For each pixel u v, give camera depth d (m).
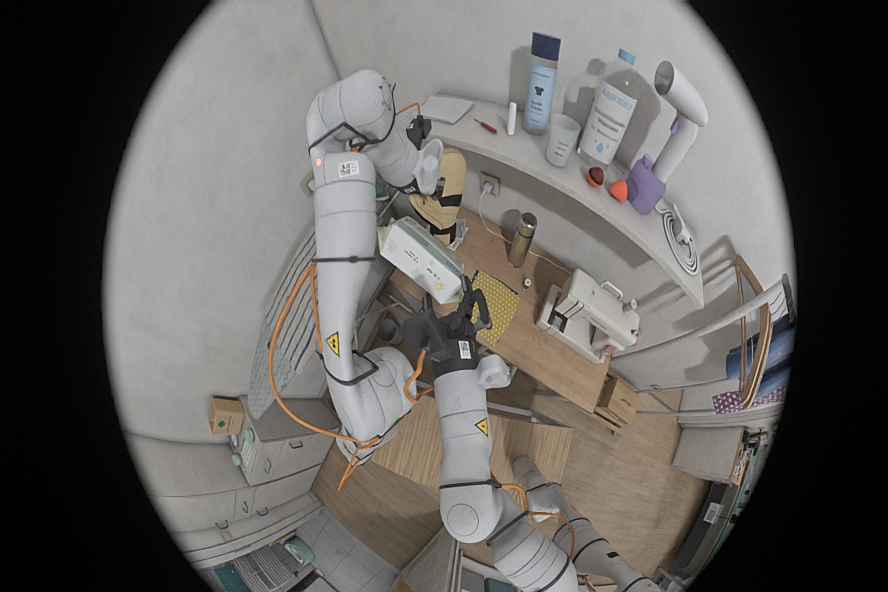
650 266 0.461
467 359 0.273
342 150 0.192
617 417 0.972
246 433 0.545
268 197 0.575
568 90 0.291
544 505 0.345
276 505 0.695
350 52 0.420
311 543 0.911
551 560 0.099
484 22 0.241
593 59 0.190
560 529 0.223
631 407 0.930
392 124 0.193
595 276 0.710
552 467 0.619
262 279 0.691
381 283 1.652
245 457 0.532
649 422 1.013
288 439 0.769
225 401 0.529
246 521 0.367
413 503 1.121
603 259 0.617
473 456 0.200
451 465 0.201
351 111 0.143
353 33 0.340
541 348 0.702
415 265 0.360
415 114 0.436
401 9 0.251
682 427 0.849
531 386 1.325
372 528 1.039
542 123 0.340
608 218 0.296
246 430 0.550
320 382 1.380
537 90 0.277
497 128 0.387
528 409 1.272
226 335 0.547
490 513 0.151
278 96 0.380
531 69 0.249
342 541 0.966
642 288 0.548
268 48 0.204
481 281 0.810
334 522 1.042
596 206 0.299
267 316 0.705
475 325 0.316
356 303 0.191
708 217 0.185
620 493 0.860
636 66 0.130
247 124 0.332
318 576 0.709
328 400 1.365
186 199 0.214
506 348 0.720
